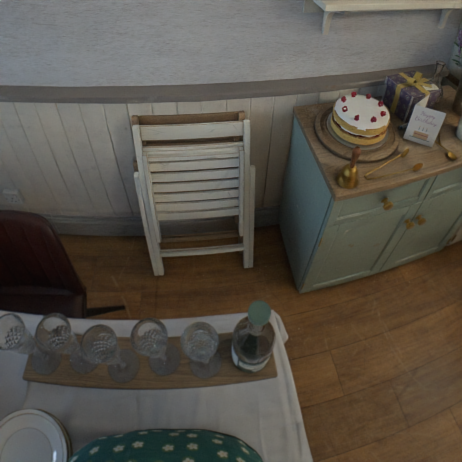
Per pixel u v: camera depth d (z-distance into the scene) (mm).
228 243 1325
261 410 340
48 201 1176
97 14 956
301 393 696
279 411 337
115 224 1263
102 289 1031
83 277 1066
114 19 972
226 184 1100
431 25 1198
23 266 680
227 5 1019
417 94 977
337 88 1131
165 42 1031
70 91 999
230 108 1119
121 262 1171
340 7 875
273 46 1103
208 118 1103
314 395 686
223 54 1082
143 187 1034
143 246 1268
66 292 696
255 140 1199
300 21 1085
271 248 1303
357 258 969
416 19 1172
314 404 657
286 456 265
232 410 339
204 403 349
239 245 1201
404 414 581
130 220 1272
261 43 1091
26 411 261
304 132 987
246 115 1143
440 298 976
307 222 961
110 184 1180
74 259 1140
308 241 941
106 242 1258
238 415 331
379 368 751
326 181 793
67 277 675
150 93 1032
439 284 1040
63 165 1107
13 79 985
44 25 937
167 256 1115
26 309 625
